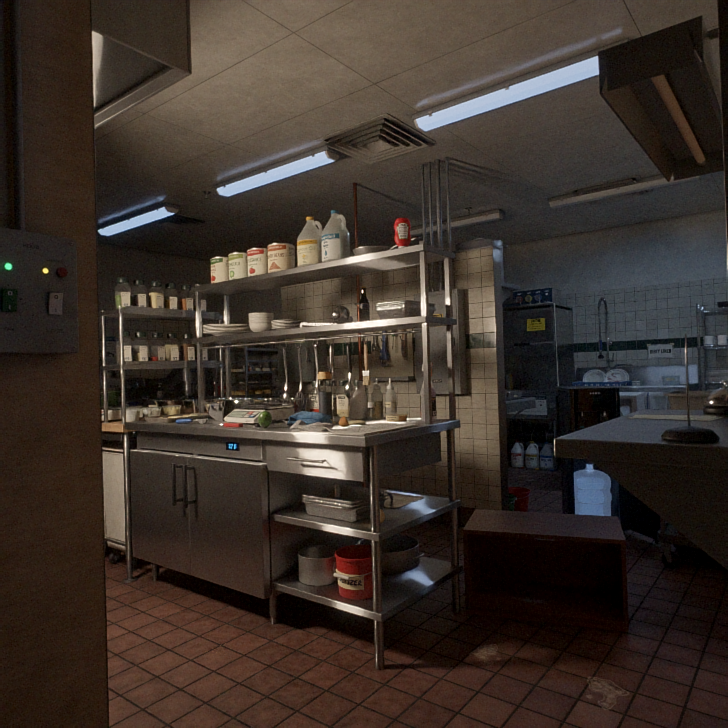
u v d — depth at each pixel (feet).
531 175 15.081
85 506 4.123
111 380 18.907
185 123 11.326
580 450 2.838
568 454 2.874
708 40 2.742
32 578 3.827
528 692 6.629
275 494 8.525
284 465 8.152
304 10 7.901
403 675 7.081
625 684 6.732
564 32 8.619
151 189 15.255
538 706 6.352
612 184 15.880
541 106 11.067
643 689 6.618
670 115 3.487
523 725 6.025
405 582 8.244
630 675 6.921
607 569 9.263
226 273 11.585
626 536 12.437
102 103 6.057
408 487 14.499
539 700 6.465
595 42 8.914
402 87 10.149
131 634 8.443
